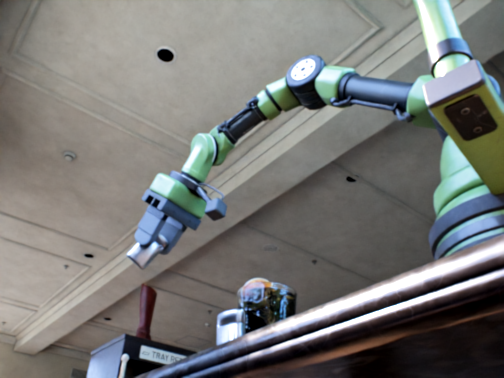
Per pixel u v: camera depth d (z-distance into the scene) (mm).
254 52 3189
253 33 3067
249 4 2898
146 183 4464
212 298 6662
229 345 368
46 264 5964
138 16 2994
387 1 2848
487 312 228
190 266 5863
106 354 3051
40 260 5877
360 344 276
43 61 3317
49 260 5868
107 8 2956
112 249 5552
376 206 4638
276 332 327
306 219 4879
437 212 488
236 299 6660
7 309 7307
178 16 2984
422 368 307
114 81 3444
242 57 3226
